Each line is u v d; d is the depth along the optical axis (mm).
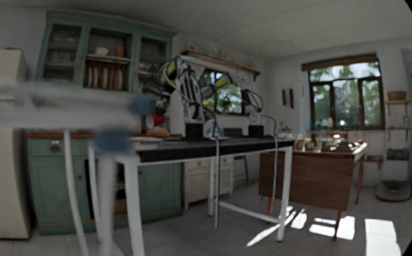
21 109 110
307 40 2772
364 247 1038
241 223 1914
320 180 1377
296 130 3449
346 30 2178
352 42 2490
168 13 2246
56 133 1419
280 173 1669
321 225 1628
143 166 1924
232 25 2562
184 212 2237
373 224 1335
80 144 1554
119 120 160
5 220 942
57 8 1688
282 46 3149
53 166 1392
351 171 1182
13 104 1077
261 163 1830
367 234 1206
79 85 1709
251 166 3676
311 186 1433
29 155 1258
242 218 2039
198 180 2402
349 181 1186
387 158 2031
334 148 1600
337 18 1943
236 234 1679
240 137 1297
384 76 2148
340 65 2801
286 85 3605
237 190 3121
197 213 2213
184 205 2309
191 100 1092
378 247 955
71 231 1415
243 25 2542
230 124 3339
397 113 2005
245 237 1610
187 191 2299
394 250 814
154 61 2471
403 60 1960
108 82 2138
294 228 1671
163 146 810
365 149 1665
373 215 1516
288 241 1447
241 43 3175
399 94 1785
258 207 2338
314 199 1399
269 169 1759
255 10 2126
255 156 3747
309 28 2375
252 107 1312
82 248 399
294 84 3472
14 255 803
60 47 1698
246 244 1485
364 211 1680
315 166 1420
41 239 1166
